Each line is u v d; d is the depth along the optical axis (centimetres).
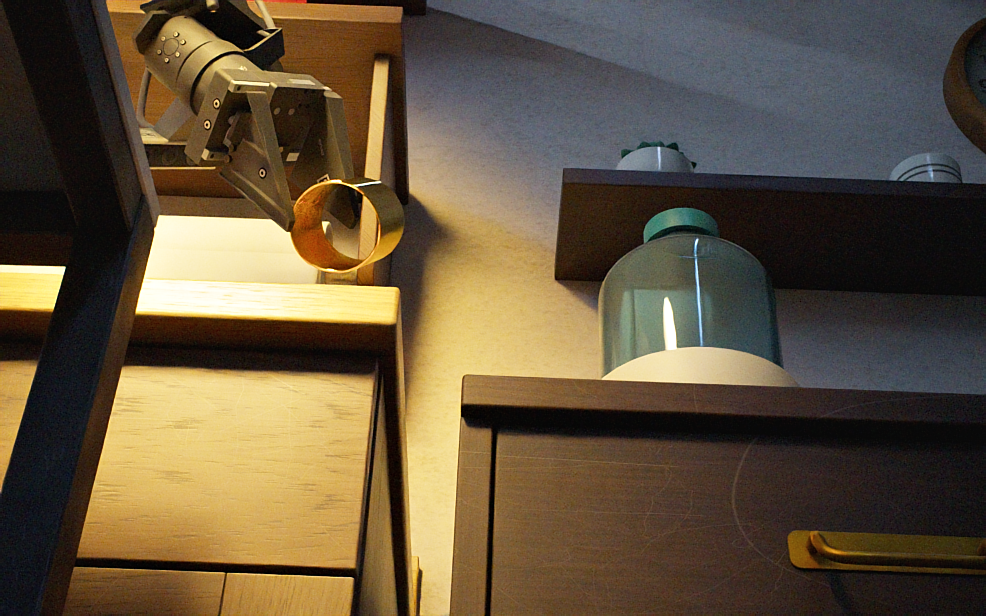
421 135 161.2
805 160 159.9
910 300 147.3
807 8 176.8
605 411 83.4
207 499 79.5
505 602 76.7
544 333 143.6
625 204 138.3
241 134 102.3
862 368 141.6
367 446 82.0
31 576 59.9
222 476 80.5
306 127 107.2
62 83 64.2
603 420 83.9
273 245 128.6
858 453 83.2
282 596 75.9
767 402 83.9
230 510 79.1
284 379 84.9
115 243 71.8
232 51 106.2
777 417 83.3
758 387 84.6
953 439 84.3
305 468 80.9
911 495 81.4
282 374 85.1
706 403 83.7
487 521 79.6
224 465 81.0
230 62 105.3
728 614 76.5
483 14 174.8
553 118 163.4
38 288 85.7
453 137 161.1
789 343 143.4
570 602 76.7
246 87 100.9
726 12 176.0
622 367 100.8
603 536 79.3
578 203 138.4
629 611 76.5
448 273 148.3
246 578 76.5
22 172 73.2
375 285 130.0
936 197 136.1
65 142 67.1
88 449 65.2
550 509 80.4
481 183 156.6
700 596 77.1
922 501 81.2
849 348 143.1
